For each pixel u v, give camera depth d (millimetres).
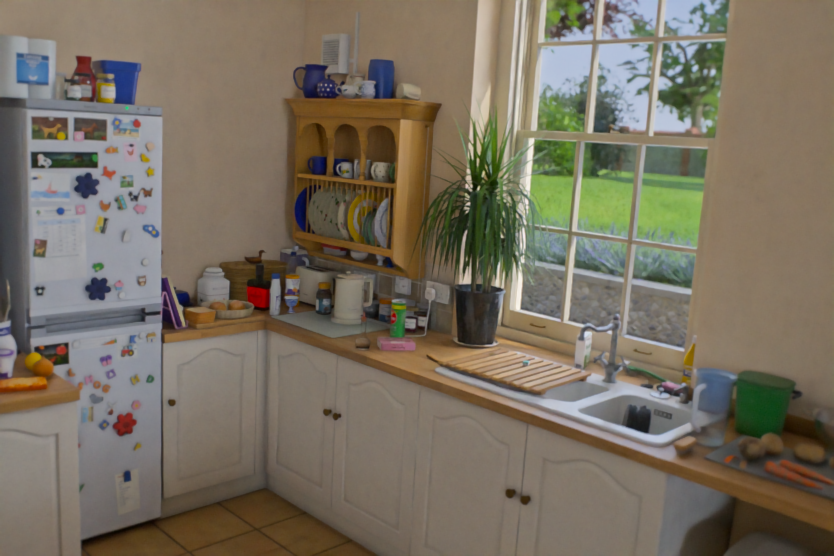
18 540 2643
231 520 3723
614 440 2520
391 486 3313
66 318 3191
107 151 3153
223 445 3804
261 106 4315
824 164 2554
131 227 3283
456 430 3021
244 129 4265
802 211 2615
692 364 3035
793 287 2656
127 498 3468
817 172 2571
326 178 4031
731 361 2831
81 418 3263
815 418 2465
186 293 4043
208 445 3744
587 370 3313
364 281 3911
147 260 3348
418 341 3628
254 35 4212
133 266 3317
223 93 4142
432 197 3820
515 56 3620
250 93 4254
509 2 3589
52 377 2795
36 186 2988
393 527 3333
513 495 2817
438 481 3112
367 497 3431
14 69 2938
